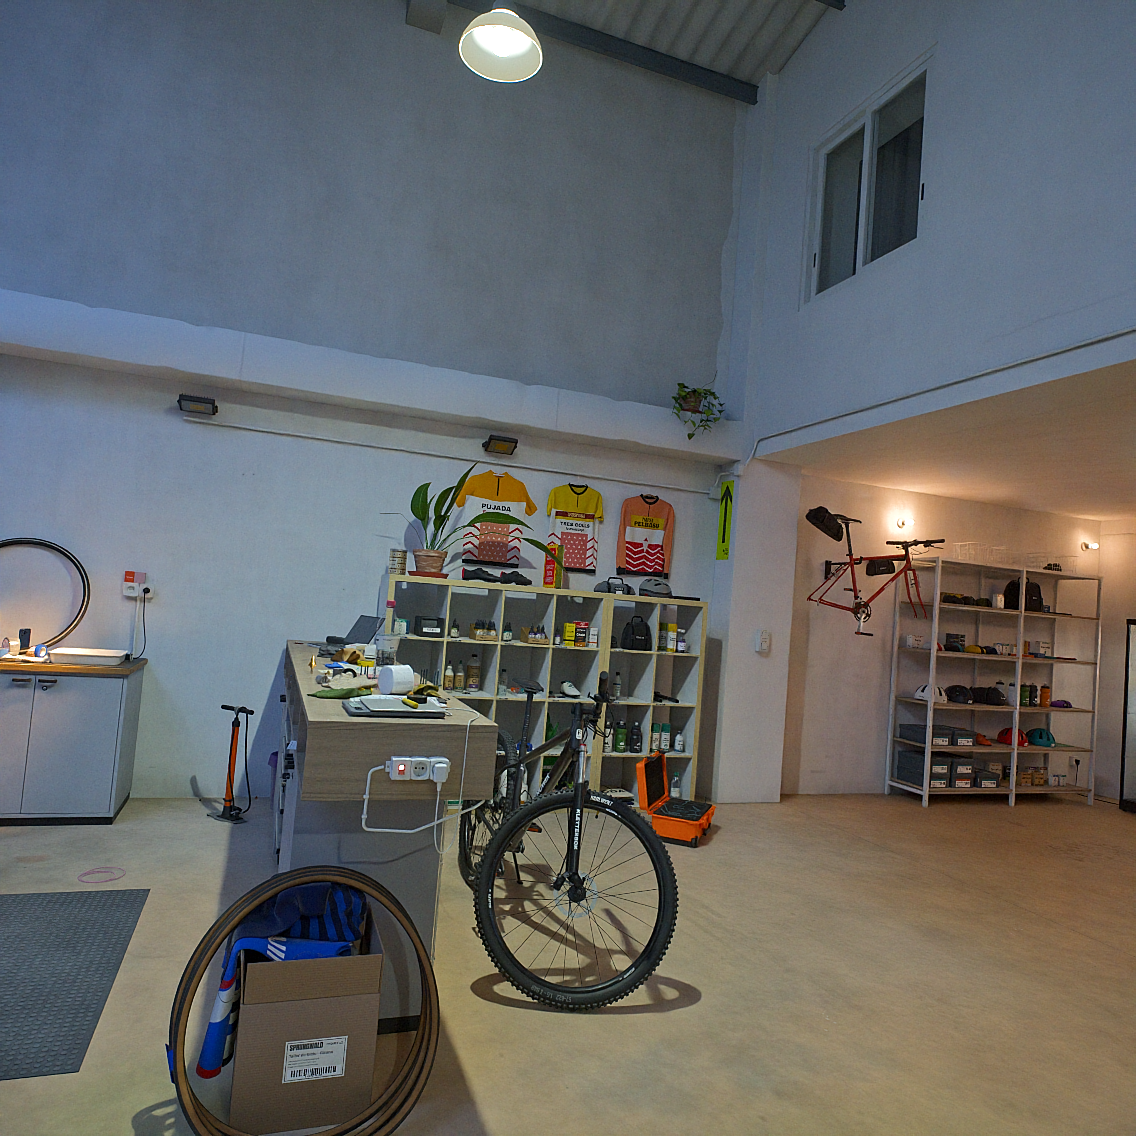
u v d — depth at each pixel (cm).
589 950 319.9
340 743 214.0
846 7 550.3
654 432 580.2
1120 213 350.9
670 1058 246.8
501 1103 218.0
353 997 206.1
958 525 712.6
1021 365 391.3
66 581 475.9
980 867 480.6
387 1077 225.6
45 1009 245.3
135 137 493.5
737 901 389.2
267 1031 198.9
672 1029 264.1
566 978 294.3
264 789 511.1
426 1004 220.8
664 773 530.6
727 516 614.2
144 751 488.2
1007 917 397.3
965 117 440.0
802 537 655.5
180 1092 188.6
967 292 427.2
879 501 683.2
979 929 377.7
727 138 639.0
